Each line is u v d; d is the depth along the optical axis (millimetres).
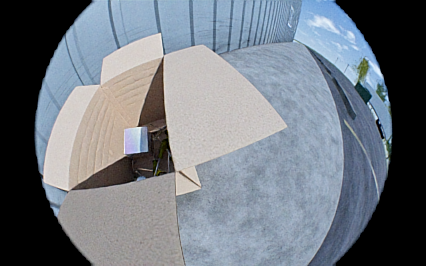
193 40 732
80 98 165
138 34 386
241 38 1167
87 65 229
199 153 116
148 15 321
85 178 127
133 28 326
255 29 1261
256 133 122
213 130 129
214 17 665
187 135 128
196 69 207
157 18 378
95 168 181
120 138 372
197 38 736
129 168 378
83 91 181
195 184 243
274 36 1993
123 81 298
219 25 794
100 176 191
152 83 372
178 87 178
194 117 140
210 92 163
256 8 849
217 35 860
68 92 179
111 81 267
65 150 83
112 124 327
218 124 132
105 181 206
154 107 475
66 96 173
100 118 251
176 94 168
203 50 274
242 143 118
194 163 111
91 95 202
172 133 131
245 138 120
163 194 81
